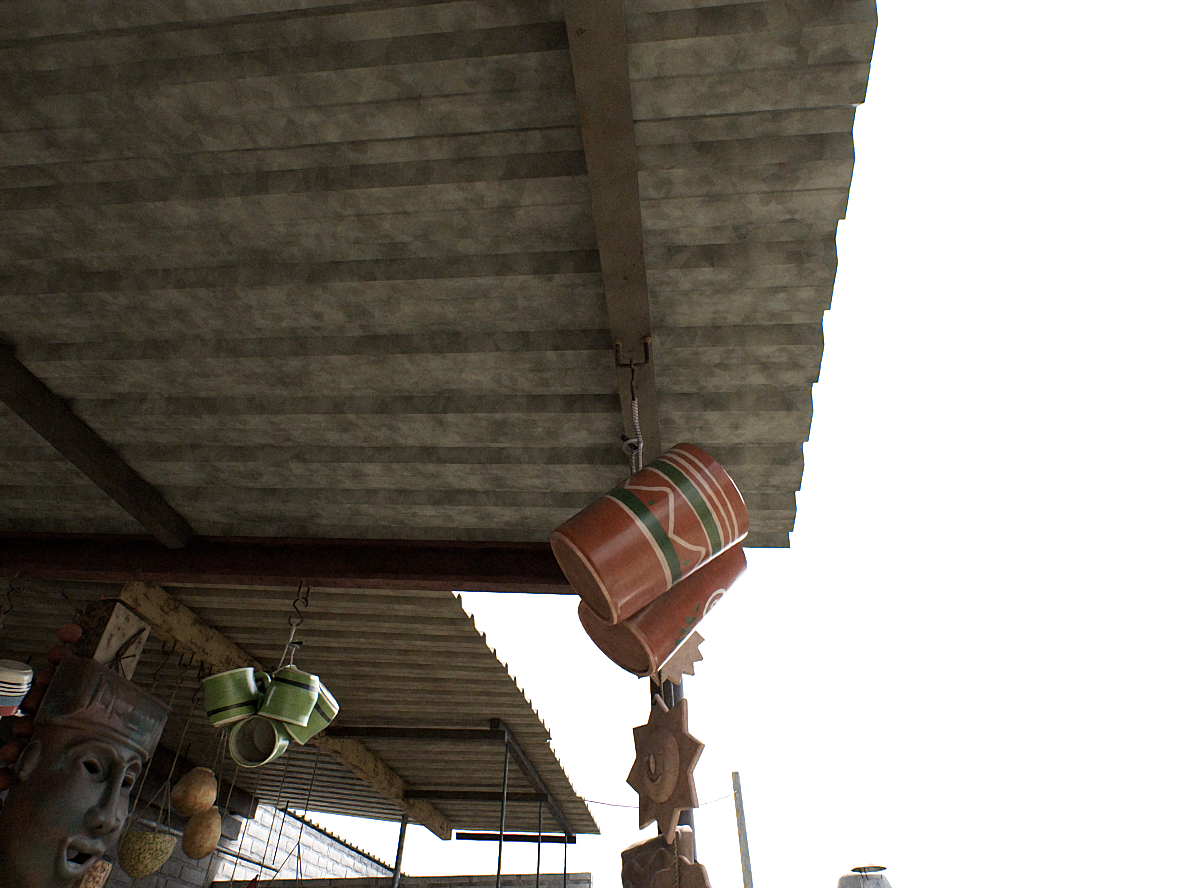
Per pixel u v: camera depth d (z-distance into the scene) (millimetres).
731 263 974
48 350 1275
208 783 2363
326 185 942
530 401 1256
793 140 851
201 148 910
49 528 1808
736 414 1206
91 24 801
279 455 1457
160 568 1680
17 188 1017
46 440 1479
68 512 1715
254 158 944
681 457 696
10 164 956
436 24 792
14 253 1079
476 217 951
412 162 925
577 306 1054
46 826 1676
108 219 1012
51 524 1808
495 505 1504
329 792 4588
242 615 2391
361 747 3545
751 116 838
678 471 683
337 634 2465
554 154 896
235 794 4795
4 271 1148
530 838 4736
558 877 4536
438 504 1524
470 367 1178
